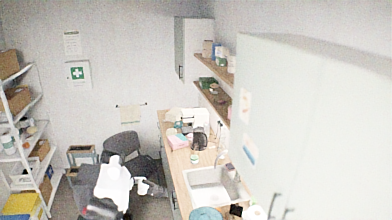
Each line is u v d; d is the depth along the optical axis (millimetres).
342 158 524
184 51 2402
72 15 2475
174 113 2919
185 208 1659
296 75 682
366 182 452
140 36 2785
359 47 786
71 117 2967
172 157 2243
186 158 2234
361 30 765
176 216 2185
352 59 573
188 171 2051
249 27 1655
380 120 414
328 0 901
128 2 2585
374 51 723
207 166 2125
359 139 471
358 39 785
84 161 3281
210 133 2681
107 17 2593
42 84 2691
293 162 731
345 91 503
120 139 2795
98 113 3045
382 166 412
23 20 2332
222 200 1940
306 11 1051
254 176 1023
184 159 2218
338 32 878
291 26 1184
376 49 713
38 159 2480
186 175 2028
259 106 932
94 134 3152
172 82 3136
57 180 2908
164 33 2844
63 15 2446
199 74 2547
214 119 2678
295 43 788
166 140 2525
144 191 1624
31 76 2613
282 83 760
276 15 1306
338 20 868
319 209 610
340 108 523
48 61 2605
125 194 1185
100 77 2860
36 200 2107
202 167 2111
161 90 3143
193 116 2537
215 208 1565
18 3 2240
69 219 2472
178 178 1966
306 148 662
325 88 568
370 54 692
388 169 397
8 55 1919
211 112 2770
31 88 2670
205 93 2204
